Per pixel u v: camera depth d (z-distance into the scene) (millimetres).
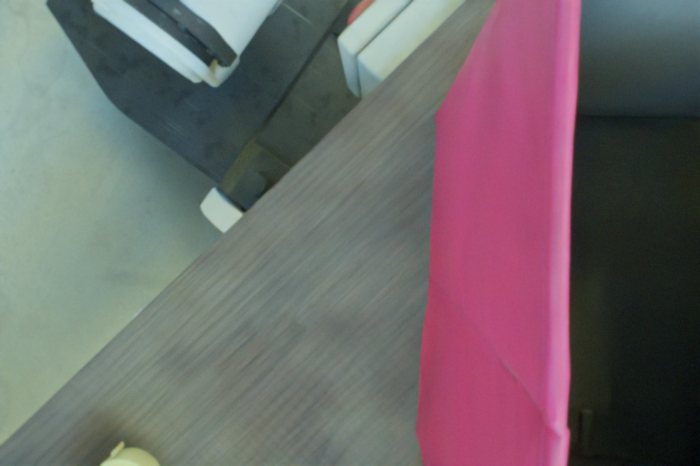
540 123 116
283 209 390
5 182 1092
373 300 386
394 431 386
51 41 1077
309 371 391
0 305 1099
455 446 213
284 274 391
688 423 357
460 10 376
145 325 401
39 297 1091
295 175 389
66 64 1076
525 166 127
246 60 871
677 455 358
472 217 205
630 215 358
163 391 401
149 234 1068
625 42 216
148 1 382
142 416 403
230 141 877
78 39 896
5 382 1101
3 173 1092
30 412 1098
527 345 122
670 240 356
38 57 1080
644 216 357
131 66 888
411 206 382
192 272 397
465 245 219
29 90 1084
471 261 204
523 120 132
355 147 385
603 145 355
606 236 360
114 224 1074
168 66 883
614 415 362
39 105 1083
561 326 102
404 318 384
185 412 400
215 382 397
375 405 387
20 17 1082
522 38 137
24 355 1097
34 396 1097
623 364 362
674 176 354
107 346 404
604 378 363
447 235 266
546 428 109
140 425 403
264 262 392
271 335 393
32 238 1090
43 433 410
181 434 401
